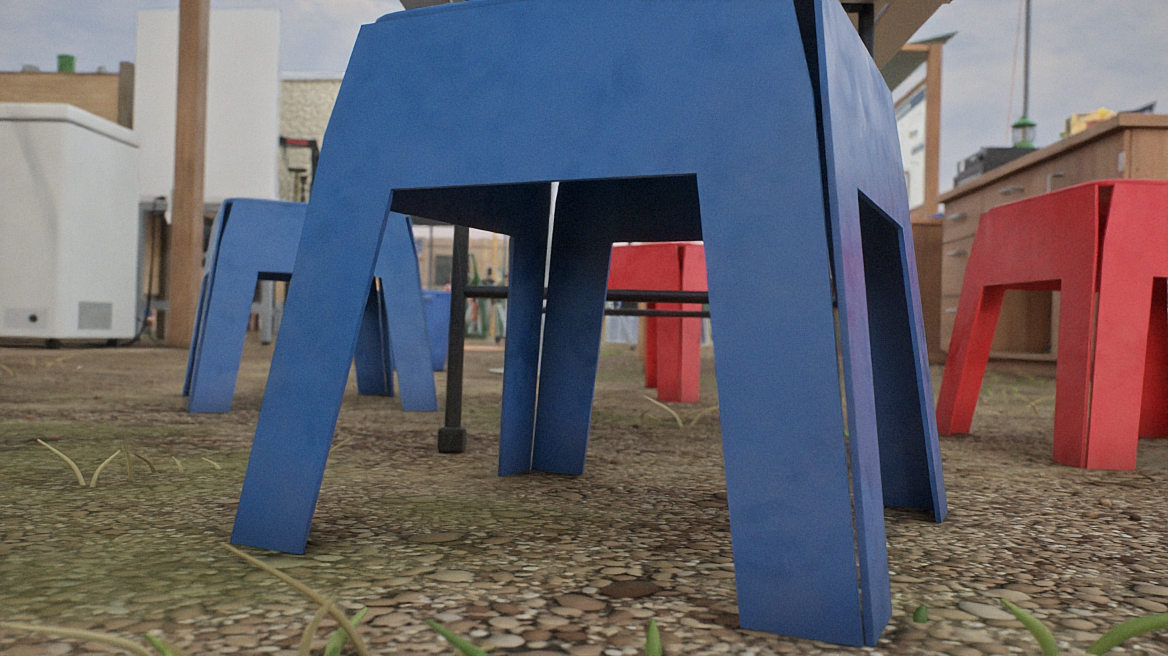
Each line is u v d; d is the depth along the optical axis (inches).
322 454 17.89
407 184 17.98
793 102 14.91
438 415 47.38
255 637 13.02
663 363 62.67
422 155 17.94
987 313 45.24
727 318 14.84
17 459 28.76
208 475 26.74
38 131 132.32
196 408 45.31
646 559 18.17
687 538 20.16
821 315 14.21
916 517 23.32
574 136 16.56
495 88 17.45
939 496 22.86
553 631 13.64
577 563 17.71
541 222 27.84
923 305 197.00
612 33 16.56
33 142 132.34
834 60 15.86
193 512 21.47
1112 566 18.67
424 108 18.10
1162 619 12.98
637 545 19.36
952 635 13.97
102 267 141.70
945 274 167.05
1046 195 38.94
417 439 36.85
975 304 43.33
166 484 25.07
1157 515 24.54
